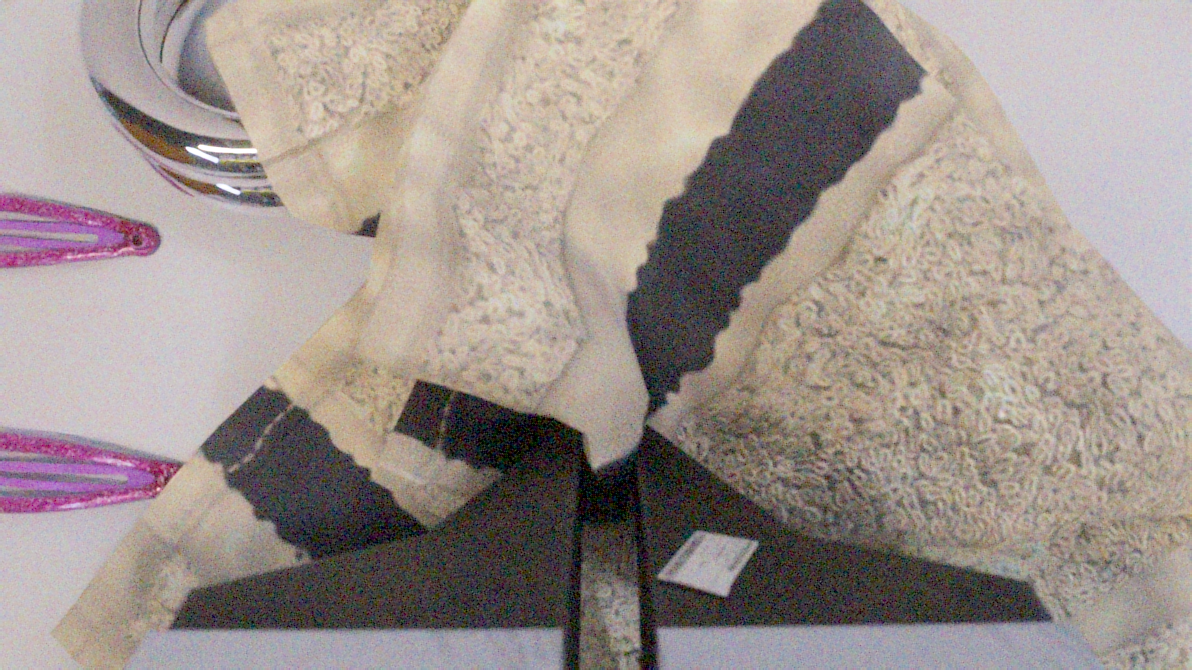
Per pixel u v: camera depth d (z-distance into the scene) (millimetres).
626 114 128
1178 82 159
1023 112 159
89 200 162
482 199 121
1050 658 74
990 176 116
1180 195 156
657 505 106
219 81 164
